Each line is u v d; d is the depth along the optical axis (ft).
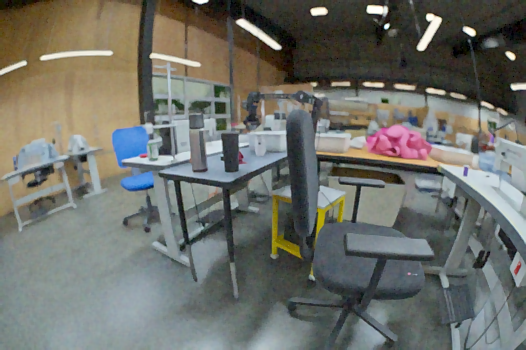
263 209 7.424
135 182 5.826
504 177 2.364
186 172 2.992
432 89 29.984
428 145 3.805
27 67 5.279
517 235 0.603
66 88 8.722
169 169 3.245
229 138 2.728
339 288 1.880
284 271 4.220
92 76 10.205
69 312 2.441
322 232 2.901
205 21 18.309
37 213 5.846
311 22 29.515
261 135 4.636
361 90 38.854
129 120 13.779
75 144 8.127
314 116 3.444
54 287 2.896
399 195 4.119
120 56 11.655
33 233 4.804
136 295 3.362
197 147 2.815
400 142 3.932
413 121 33.974
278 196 3.856
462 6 6.881
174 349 2.362
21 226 4.904
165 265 4.372
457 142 5.752
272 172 8.376
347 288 1.843
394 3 13.134
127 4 10.239
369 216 4.660
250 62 27.850
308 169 2.084
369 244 1.413
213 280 3.977
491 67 17.794
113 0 8.962
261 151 4.130
